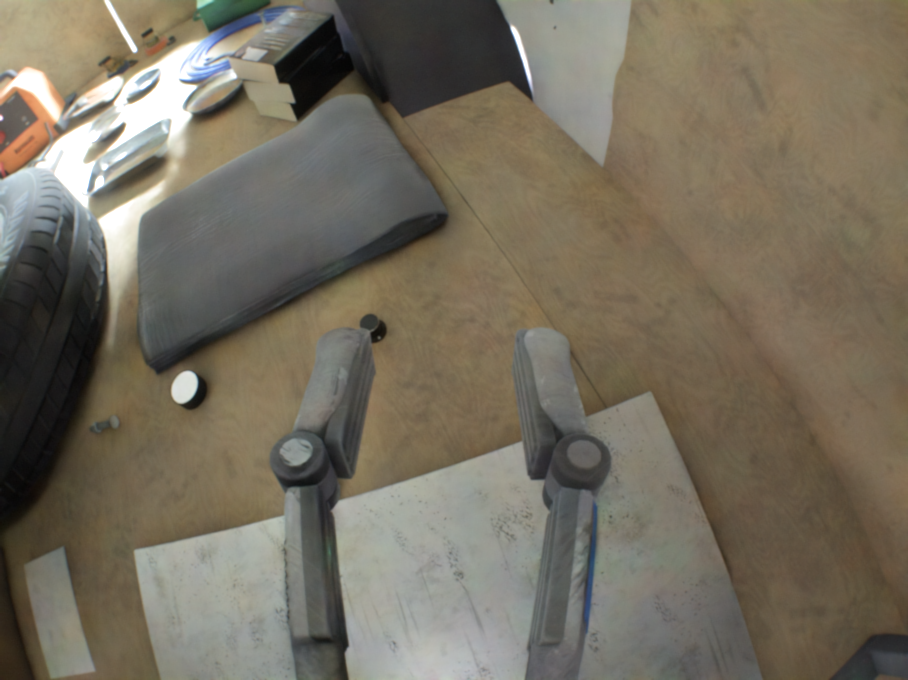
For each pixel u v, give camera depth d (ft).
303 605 0.210
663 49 1.370
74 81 3.576
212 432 1.563
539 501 1.293
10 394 1.229
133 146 2.480
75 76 3.536
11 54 2.710
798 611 1.049
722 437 1.357
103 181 2.405
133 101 3.006
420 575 1.232
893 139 0.721
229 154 2.301
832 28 0.711
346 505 1.345
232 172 2.020
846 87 0.782
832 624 0.993
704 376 1.457
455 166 2.005
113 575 1.328
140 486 1.489
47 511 1.462
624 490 1.275
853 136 0.846
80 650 1.171
